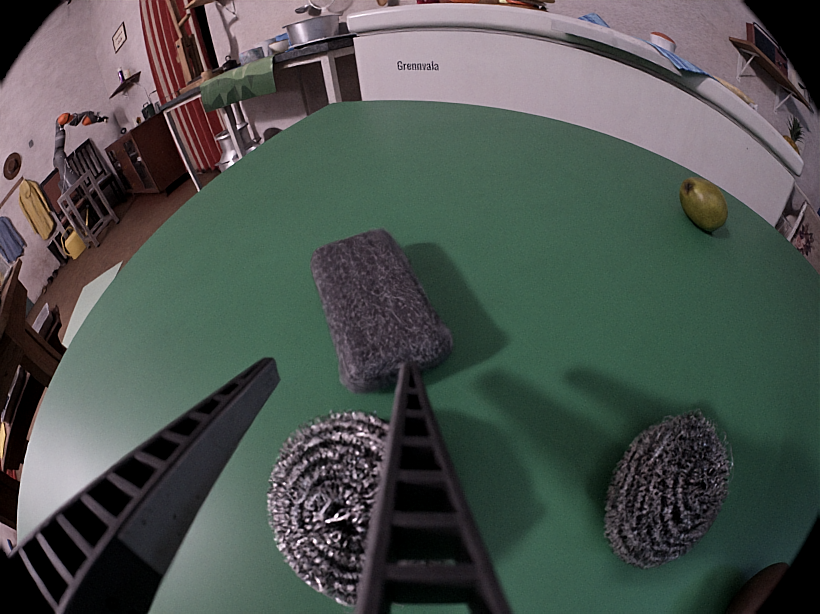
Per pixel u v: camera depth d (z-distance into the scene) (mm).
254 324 183
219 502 115
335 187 278
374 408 145
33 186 1148
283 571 96
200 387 157
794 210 370
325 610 84
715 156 306
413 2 755
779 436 74
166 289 216
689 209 209
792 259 184
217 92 782
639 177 281
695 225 222
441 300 182
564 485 112
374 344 137
